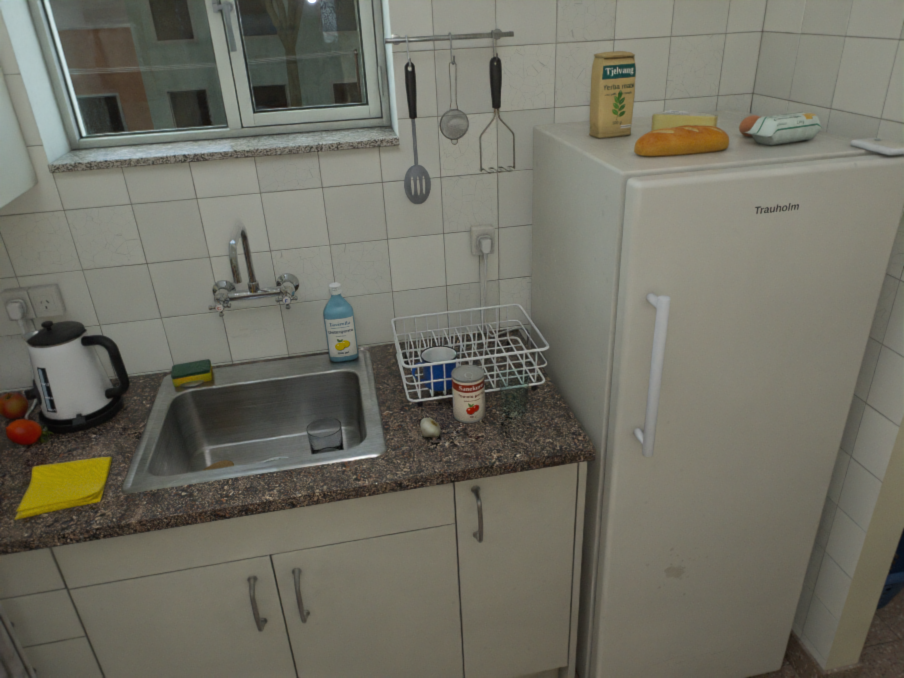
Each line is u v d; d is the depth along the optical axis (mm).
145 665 1478
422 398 1612
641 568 1555
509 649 1693
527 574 1588
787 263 1263
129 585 1375
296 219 1686
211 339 1781
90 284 1657
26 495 1323
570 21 1608
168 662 1488
